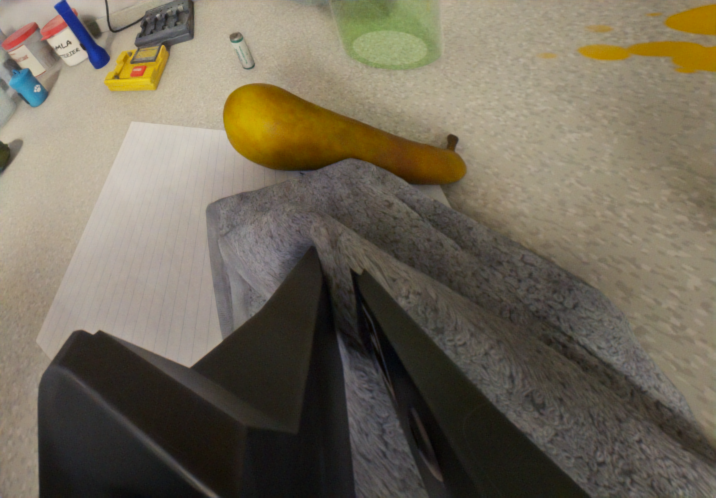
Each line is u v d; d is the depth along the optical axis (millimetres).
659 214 103
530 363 62
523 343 68
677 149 113
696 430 72
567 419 57
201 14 440
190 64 340
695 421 75
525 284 96
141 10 543
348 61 228
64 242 221
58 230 233
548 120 139
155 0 519
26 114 459
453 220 115
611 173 116
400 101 182
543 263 96
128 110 325
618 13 162
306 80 233
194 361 131
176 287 159
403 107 178
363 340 57
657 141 117
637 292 94
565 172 123
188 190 204
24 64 564
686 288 90
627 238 102
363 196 122
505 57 172
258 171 190
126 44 492
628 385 75
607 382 76
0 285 218
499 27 190
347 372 61
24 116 456
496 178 132
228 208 171
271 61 273
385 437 55
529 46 171
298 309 53
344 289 62
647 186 109
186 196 201
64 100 431
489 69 171
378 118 180
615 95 135
